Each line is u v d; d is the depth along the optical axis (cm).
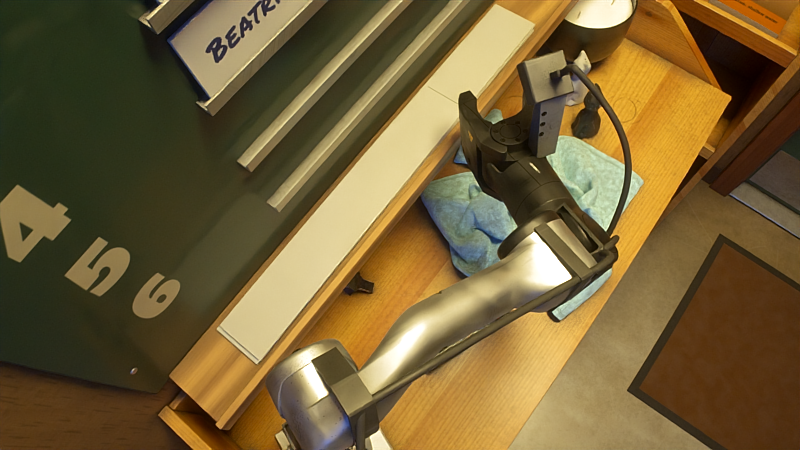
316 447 38.3
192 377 67.9
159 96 41.8
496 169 60.9
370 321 90.5
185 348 68.1
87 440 63.7
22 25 29.5
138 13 35.9
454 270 92.6
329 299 69.5
